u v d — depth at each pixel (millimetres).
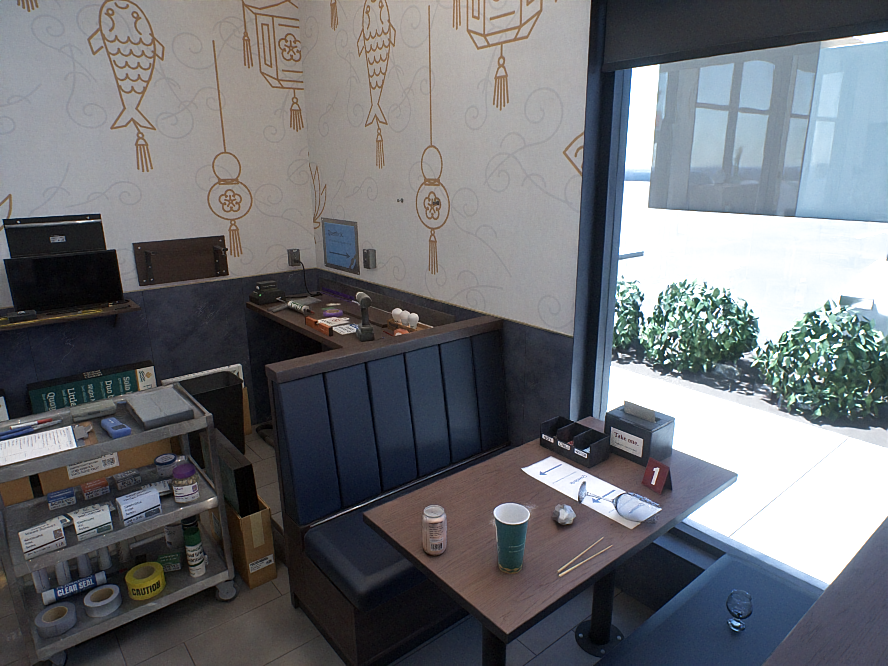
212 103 3536
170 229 3542
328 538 2130
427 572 1524
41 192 3096
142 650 2212
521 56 2397
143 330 3558
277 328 4112
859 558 1057
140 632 2299
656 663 1577
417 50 2899
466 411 2662
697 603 1791
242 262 3866
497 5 2445
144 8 3207
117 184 3312
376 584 1905
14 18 2869
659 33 1977
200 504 2256
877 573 1018
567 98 2261
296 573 2317
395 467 2440
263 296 3756
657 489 1846
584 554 1562
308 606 2280
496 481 1929
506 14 2416
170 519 2193
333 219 3883
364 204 3551
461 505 1795
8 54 2886
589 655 2172
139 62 3249
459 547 1597
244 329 3962
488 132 2626
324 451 2226
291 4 3702
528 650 2199
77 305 3244
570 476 1953
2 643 2244
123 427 2072
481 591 1431
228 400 3542
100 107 3180
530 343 2653
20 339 3168
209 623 2344
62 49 3018
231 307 3872
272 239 3962
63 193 3159
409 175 3144
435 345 2527
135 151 3333
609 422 2091
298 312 3565
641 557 2384
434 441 2557
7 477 1829
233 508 2501
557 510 1691
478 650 2202
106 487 2348
